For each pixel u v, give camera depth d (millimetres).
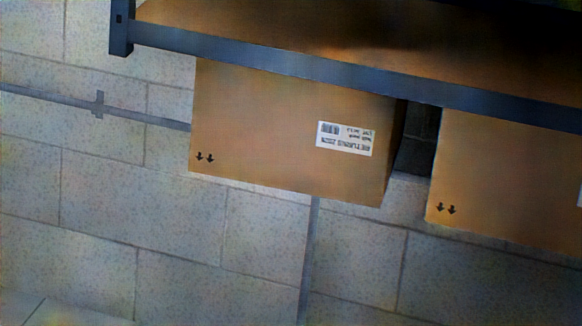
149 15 2503
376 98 2366
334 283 2992
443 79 2315
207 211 3040
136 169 3065
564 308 2811
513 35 2509
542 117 2196
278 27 2484
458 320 2914
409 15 2572
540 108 2191
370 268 2944
